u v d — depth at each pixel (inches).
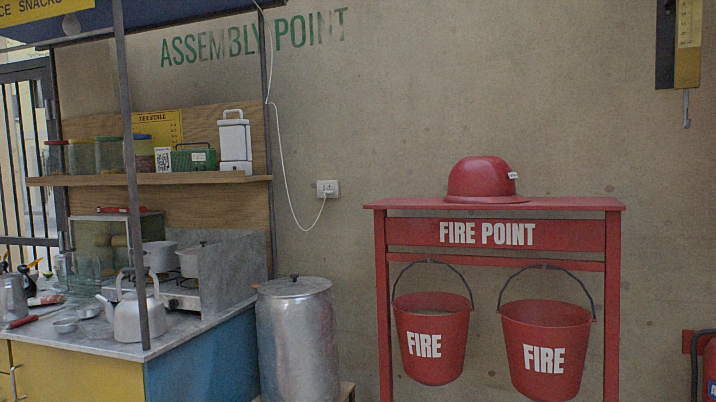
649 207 60.19
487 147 67.12
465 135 68.13
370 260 75.97
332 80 75.26
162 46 87.70
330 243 78.45
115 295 68.50
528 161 65.20
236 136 71.04
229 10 74.37
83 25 81.52
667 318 60.70
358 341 78.34
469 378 71.67
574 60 61.73
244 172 68.10
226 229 77.05
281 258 82.49
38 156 99.29
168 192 83.79
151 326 55.24
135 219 50.59
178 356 56.19
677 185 58.78
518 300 63.05
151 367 52.43
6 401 62.85
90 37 86.47
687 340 59.69
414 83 70.21
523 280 67.11
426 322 58.77
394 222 65.57
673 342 60.72
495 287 68.74
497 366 69.83
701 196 57.93
